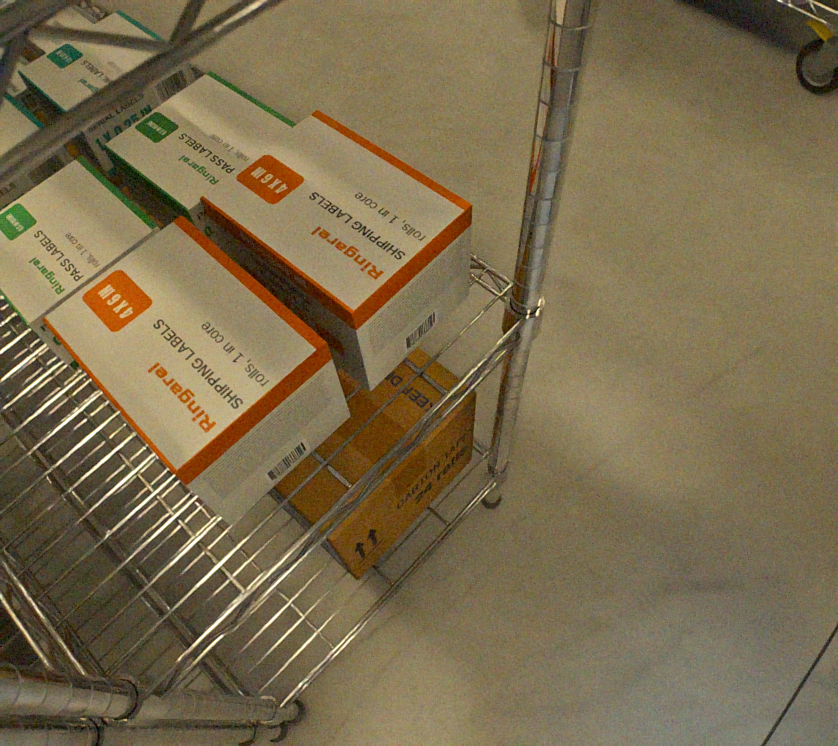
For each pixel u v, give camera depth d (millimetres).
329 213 477
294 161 504
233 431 408
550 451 1099
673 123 1445
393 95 1527
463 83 1535
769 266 1252
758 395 1127
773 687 912
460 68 1562
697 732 892
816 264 1250
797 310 1203
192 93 609
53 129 159
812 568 987
